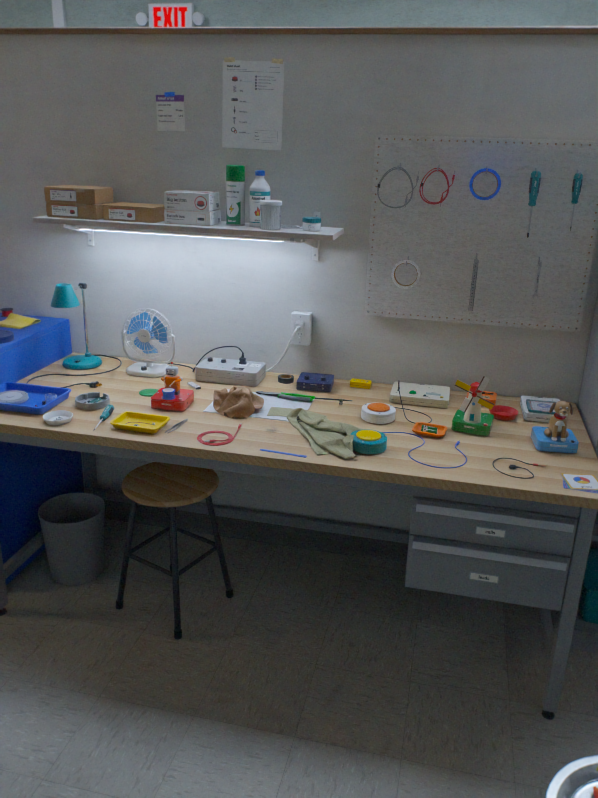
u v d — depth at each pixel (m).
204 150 2.481
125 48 2.426
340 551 2.895
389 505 2.779
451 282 2.419
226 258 2.594
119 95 2.484
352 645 2.374
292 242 2.365
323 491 2.825
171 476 2.418
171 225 2.371
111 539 2.951
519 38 2.151
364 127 2.336
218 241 2.579
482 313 2.427
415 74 2.249
